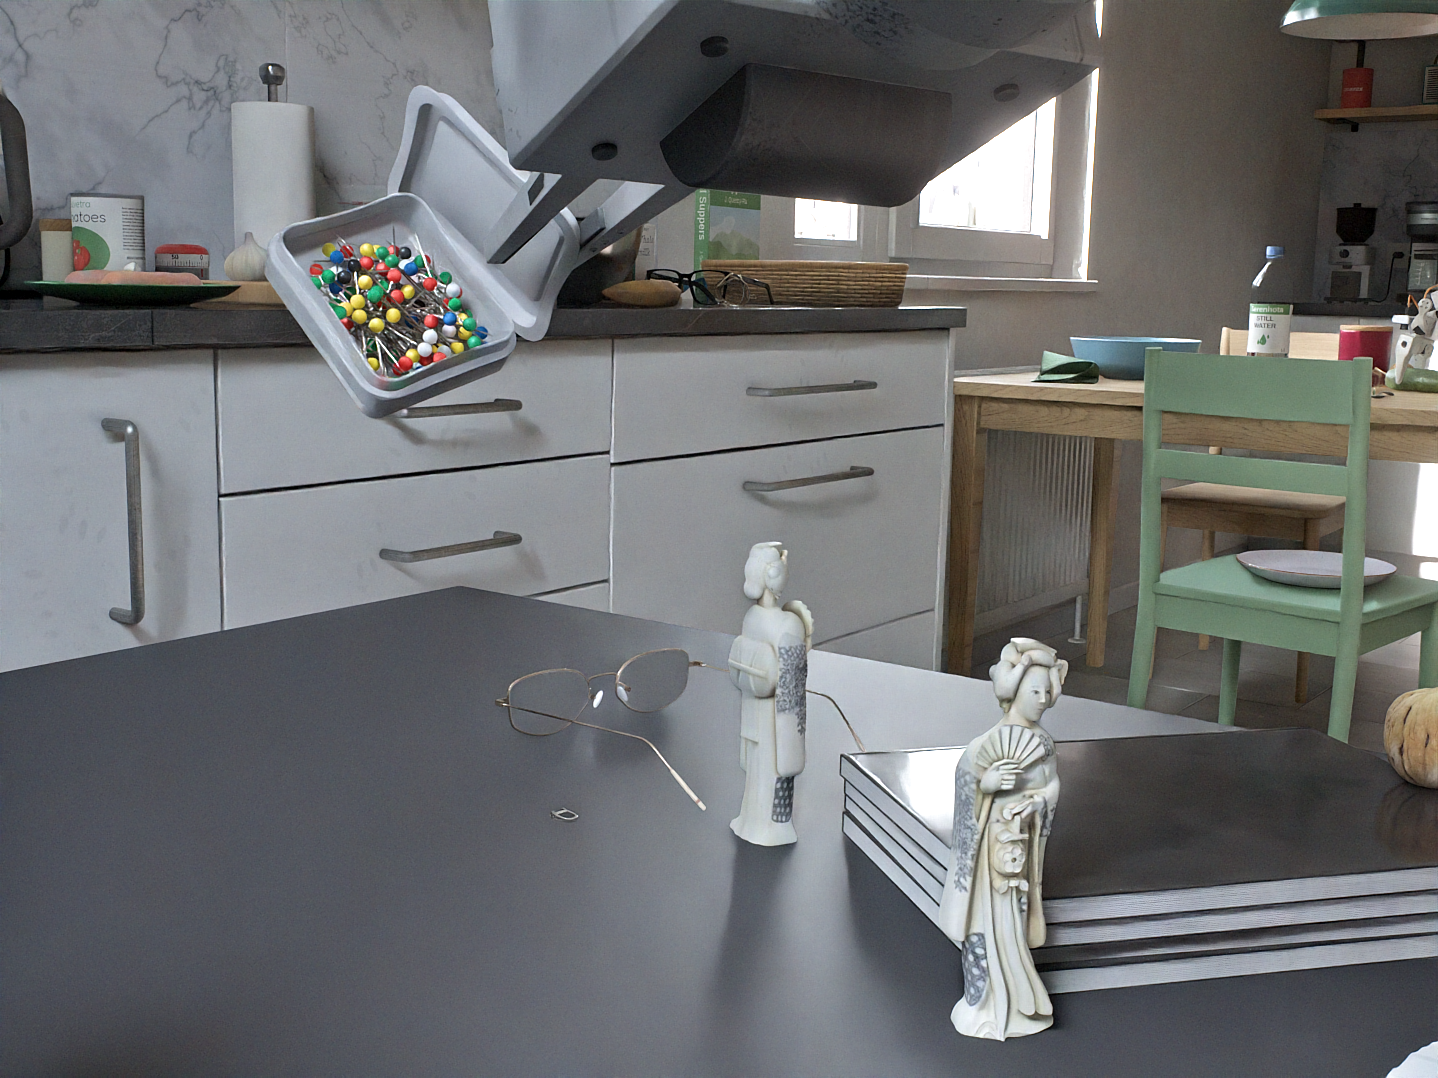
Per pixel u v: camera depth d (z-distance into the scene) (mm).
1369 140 5736
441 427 1651
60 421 1310
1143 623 2733
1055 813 617
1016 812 498
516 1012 522
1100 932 543
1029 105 391
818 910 613
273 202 2003
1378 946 576
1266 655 4223
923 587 2519
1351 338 3551
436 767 779
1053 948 547
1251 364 2516
